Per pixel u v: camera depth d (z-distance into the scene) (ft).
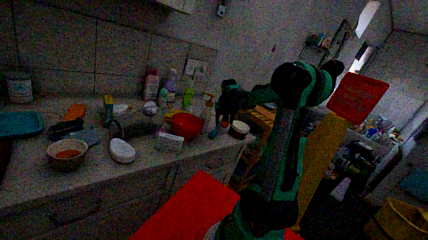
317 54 6.519
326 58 7.000
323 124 3.679
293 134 0.846
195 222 1.437
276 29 4.295
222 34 3.360
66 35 1.983
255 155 4.389
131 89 2.764
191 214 1.486
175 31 2.764
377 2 8.086
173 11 2.595
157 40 2.634
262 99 1.243
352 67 12.277
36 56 1.918
